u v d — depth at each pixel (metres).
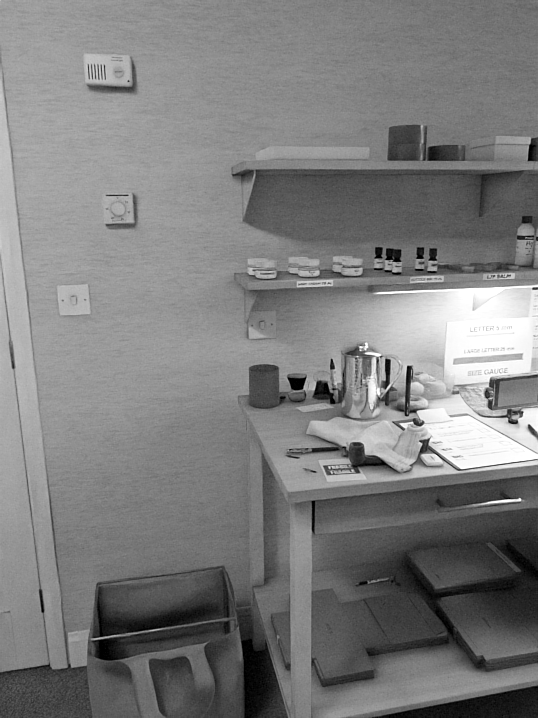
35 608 1.871
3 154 1.542
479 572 1.905
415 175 1.799
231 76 1.626
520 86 1.803
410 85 1.733
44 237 1.622
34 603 1.867
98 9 1.523
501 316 1.972
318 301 1.828
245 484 1.920
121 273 1.686
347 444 1.389
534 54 1.789
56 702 1.787
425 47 1.717
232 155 1.675
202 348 1.786
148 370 1.767
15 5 1.483
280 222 1.747
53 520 1.814
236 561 1.978
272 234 1.750
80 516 1.829
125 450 1.810
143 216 1.663
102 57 1.520
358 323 1.872
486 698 1.781
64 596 1.879
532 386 1.552
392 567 2.014
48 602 1.859
